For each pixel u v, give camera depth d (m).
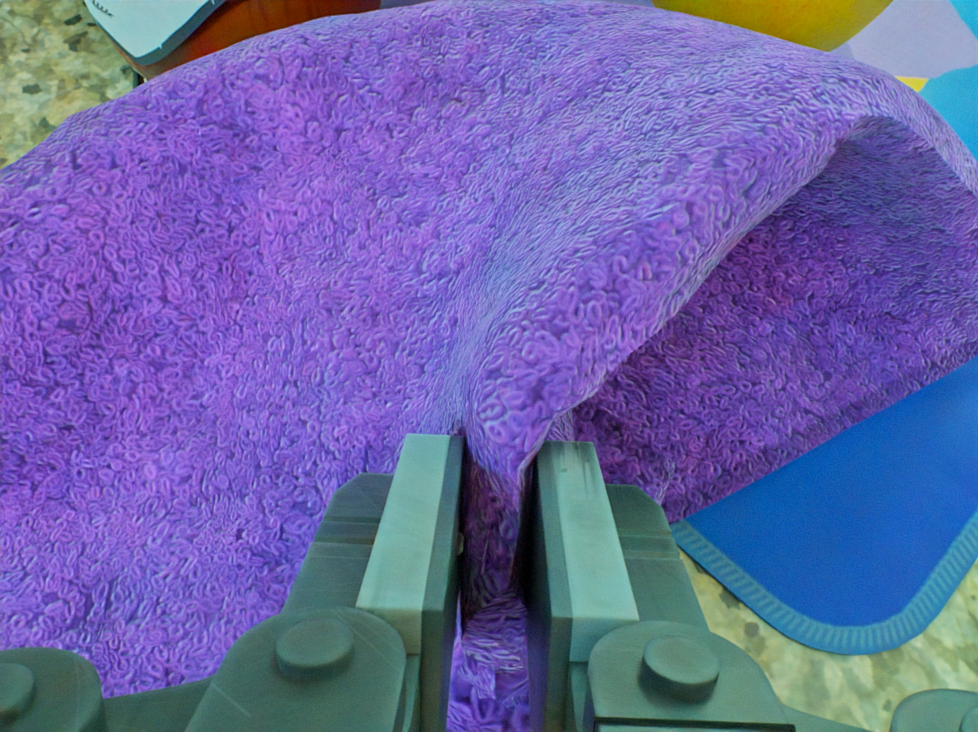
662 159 0.095
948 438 0.153
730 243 0.097
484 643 0.091
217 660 0.112
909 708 0.051
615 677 0.053
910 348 0.154
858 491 0.148
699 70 0.108
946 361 0.155
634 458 0.129
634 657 0.055
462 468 0.092
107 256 0.128
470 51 0.135
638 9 0.133
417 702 0.061
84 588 0.120
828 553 0.142
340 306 0.130
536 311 0.088
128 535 0.126
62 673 0.051
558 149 0.113
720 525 0.144
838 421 0.148
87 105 0.195
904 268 0.145
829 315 0.153
